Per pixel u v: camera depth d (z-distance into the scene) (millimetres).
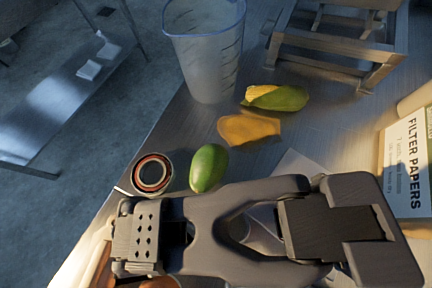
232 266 101
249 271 96
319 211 93
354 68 434
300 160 349
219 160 310
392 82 437
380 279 74
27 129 1272
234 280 98
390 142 339
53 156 1413
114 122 1521
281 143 385
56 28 2203
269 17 586
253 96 392
